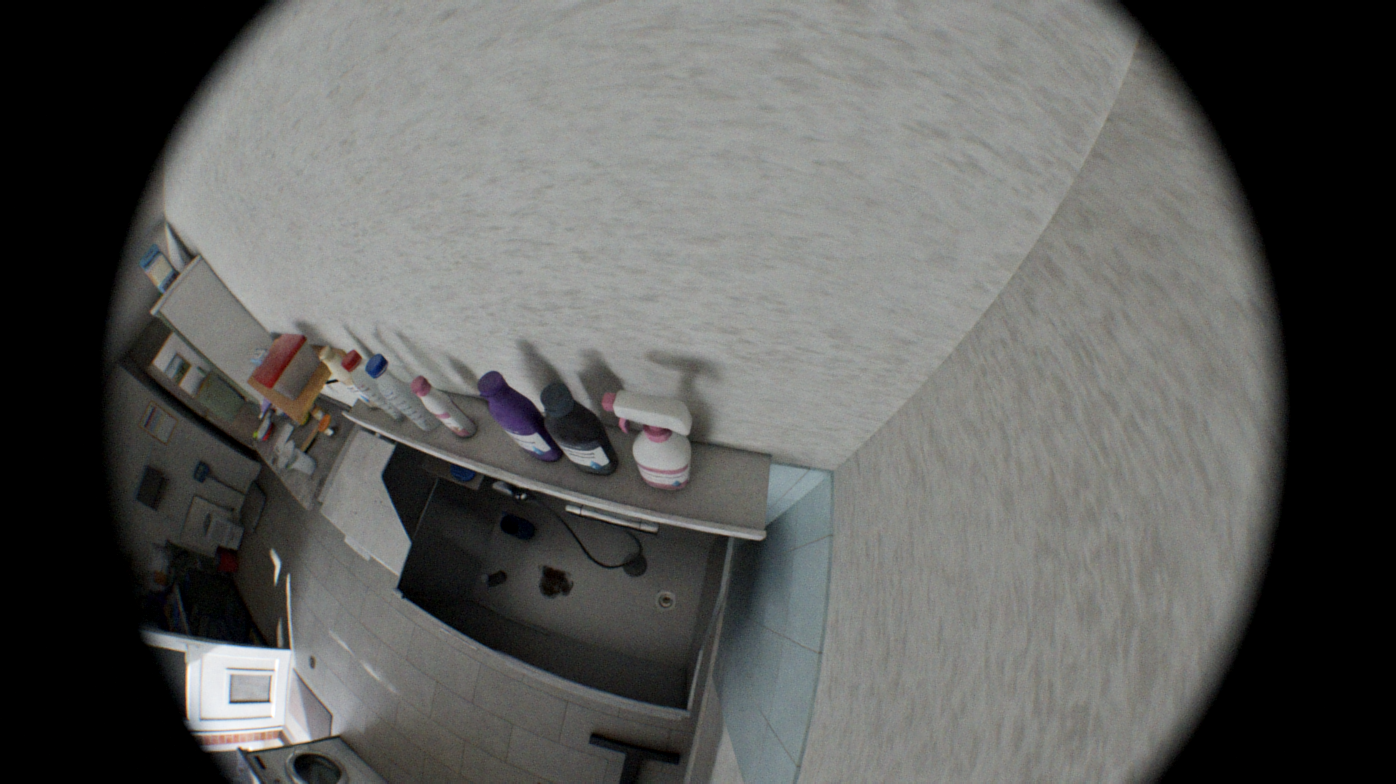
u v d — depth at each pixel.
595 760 1.029
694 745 1.059
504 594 1.159
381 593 1.362
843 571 0.405
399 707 0.957
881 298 0.234
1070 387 0.116
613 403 0.322
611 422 0.545
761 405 0.412
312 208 0.181
